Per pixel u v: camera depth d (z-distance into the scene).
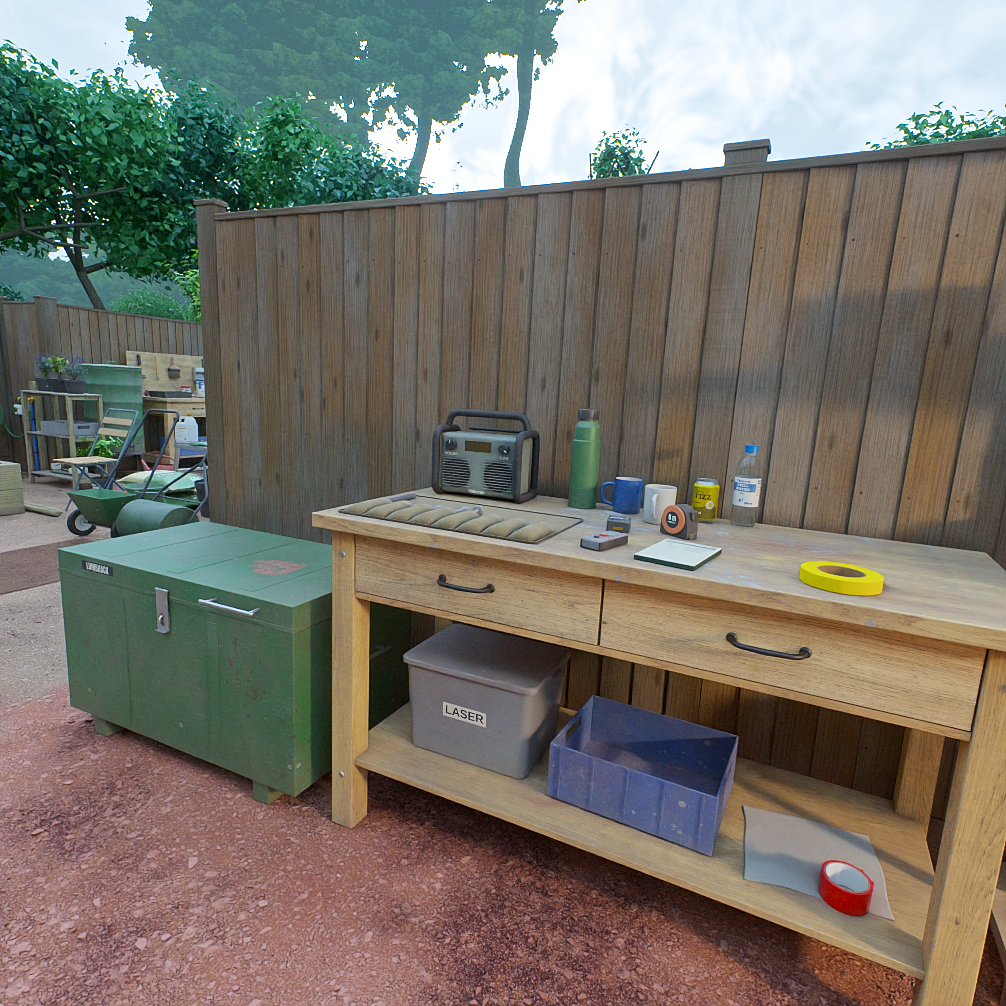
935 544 1.609
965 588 1.222
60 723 2.219
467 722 1.700
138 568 1.924
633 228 1.810
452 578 1.491
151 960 1.357
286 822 1.780
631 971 1.383
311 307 2.346
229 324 2.536
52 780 1.918
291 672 1.704
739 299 1.713
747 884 1.359
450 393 2.145
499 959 1.395
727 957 1.430
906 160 1.520
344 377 2.333
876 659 1.126
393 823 1.796
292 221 2.326
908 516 1.621
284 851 1.675
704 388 1.785
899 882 1.392
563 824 1.510
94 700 2.125
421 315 2.147
